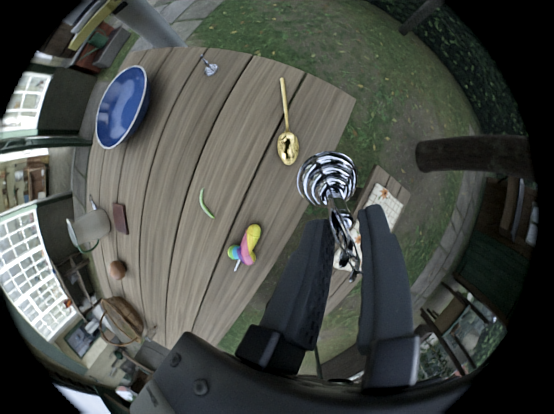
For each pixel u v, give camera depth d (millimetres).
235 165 319
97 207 382
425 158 794
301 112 282
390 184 577
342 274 704
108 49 535
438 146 626
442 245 1064
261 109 286
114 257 432
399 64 667
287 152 303
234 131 301
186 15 638
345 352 1544
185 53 248
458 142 422
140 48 745
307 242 57
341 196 68
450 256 1087
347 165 72
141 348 1386
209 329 472
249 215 343
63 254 1129
